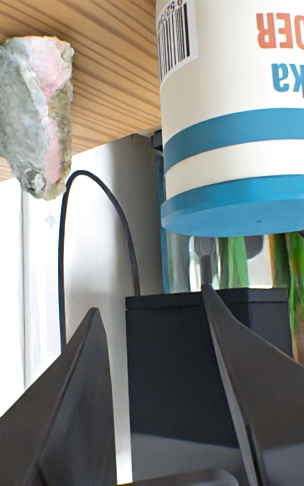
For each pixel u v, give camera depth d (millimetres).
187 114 148
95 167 556
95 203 548
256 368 109
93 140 316
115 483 142
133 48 209
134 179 607
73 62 218
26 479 94
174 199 148
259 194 131
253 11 141
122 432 534
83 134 305
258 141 136
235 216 153
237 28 141
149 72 231
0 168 364
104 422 143
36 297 455
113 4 179
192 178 145
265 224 170
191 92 147
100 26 192
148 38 202
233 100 139
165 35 160
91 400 136
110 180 572
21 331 451
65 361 132
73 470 114
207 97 143
